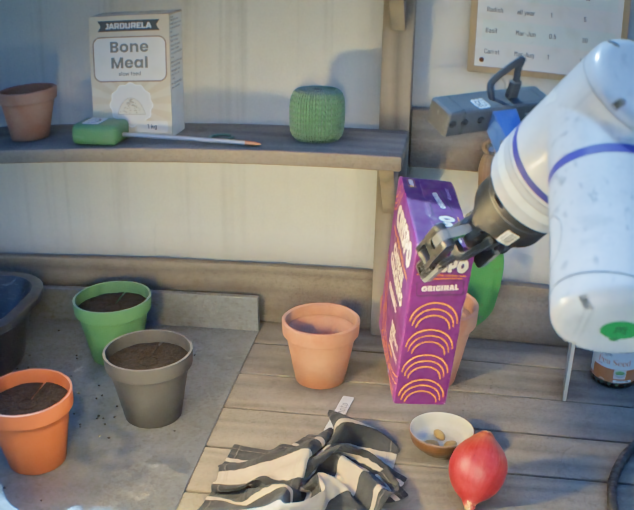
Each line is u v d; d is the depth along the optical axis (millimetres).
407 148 1256
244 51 1249
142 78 1143
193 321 1436
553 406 1262
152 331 1206
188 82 1285
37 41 1265
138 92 1155
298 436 1179
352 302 1424
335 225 1389
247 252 1432
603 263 571
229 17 1222
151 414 1163
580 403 1272
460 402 1263
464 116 741
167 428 1183
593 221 584
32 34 1258
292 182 1358
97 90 1160
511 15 1160
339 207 1372
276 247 1422
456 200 970
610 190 585
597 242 578
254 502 1033
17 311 1233
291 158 1125
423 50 1219
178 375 1139
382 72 1197
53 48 1270
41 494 1052
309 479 1094
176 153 1137
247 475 1089
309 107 1127
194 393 1262
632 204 579
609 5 1129
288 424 1203
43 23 1247
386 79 1202
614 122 597
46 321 1456
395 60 1185
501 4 1153
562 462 1143
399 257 982
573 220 596
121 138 1162
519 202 718
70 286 1436
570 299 584
